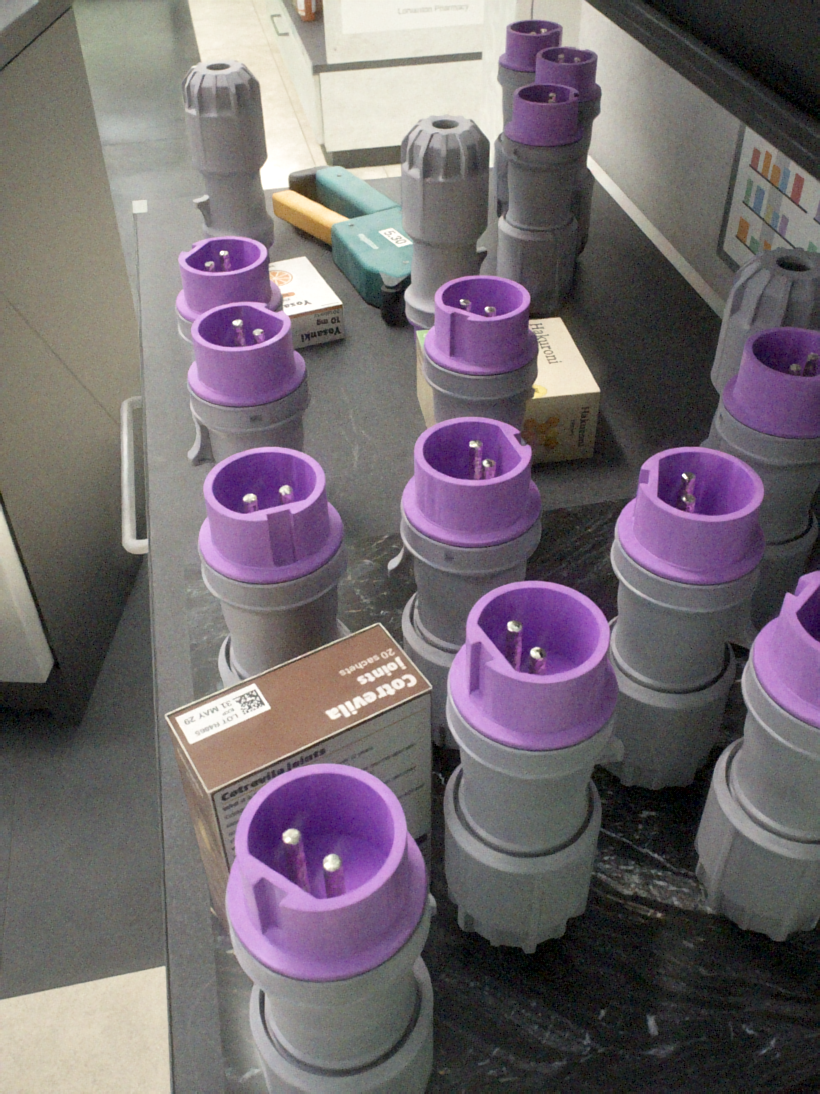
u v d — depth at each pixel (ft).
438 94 10.798
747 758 1.273
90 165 5.303
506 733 1.112
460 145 2.239
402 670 1.243
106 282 5.578
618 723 1.502
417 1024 1.099
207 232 2.822
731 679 1.468
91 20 15.578
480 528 1.352
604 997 1.366
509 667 1.077
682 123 2.819
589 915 1.453
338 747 1.189
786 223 2.341
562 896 1.304
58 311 4.946
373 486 2.198
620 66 3.156
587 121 2.666
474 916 1.351
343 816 1.023
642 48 2.990
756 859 1.292
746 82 0.815
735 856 1.320
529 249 2.570
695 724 1.467
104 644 5.698
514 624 1.133
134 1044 4.265
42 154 4.717
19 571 4.628
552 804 1.194
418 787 1.326
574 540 2.049
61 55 4.900
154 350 2.626
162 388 2.493
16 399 4.516
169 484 2.212
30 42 4.583
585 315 2.731
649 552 1.321
